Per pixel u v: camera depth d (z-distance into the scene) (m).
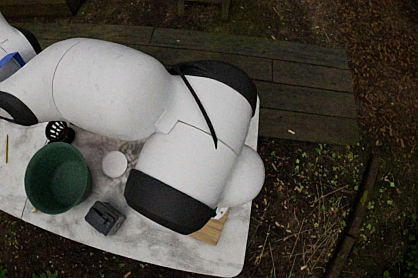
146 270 1.344
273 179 1.552
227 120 0.258
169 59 2.102
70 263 1.381
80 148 1.009
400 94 1.730
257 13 2.281
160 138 0.254
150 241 0.810
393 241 1.207
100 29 2.362
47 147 0.873
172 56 2.114
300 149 1.628
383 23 2.122
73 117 0.249
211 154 0.239
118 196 0.900
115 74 0.220
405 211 1.286
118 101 0.215
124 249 0.801
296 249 1.312
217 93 0.268
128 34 2.289
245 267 1.302
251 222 1.434
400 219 1.268
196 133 0.244
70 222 0.859
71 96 0.236
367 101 1.741
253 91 0.291
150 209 0.219
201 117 0.253
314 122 1.710
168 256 0.780
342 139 1.619
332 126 1.677
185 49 2.138
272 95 1.851
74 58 0.246
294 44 2.069
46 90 0.261
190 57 2.092
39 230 1.497
